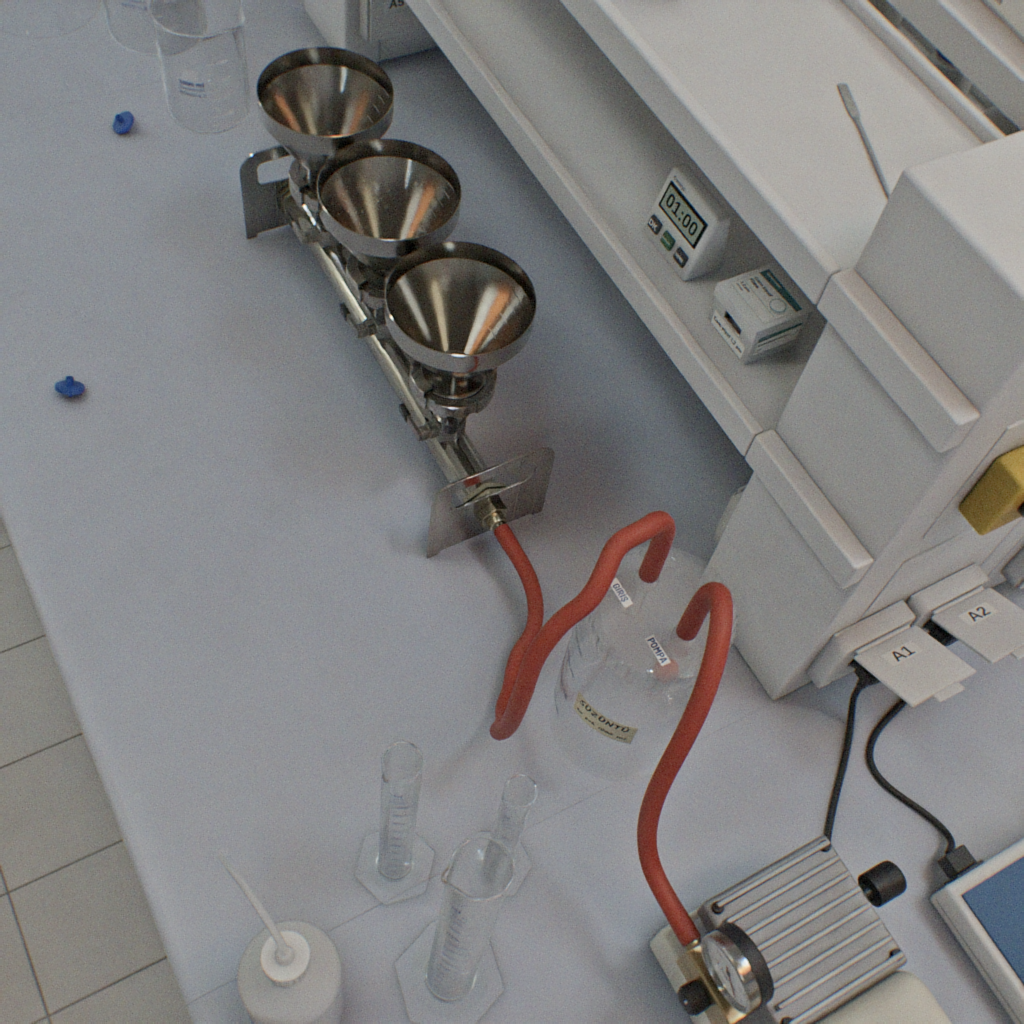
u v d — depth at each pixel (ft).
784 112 3.029
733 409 3.258
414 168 3.824
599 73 4.006
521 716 3.081
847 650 3.440
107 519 3.908
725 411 3.298
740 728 3.756
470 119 5.132
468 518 3.874
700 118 2.922
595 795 3.588
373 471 4.119
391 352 4.135
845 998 2.889
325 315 4.466
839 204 2.868
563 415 4.337
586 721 3.348
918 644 3.448
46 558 3.809
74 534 3.865
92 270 4.460
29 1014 5.739
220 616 3.767
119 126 4.832
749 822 3.596
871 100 3.093
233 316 4.416
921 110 3.093
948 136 3.049
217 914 3.290
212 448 4.098
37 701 6.566
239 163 4.841
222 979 3.203
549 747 3.654
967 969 3.432
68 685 3.603
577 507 4.131
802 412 3.089
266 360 4.324
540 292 4.644
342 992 2.952
